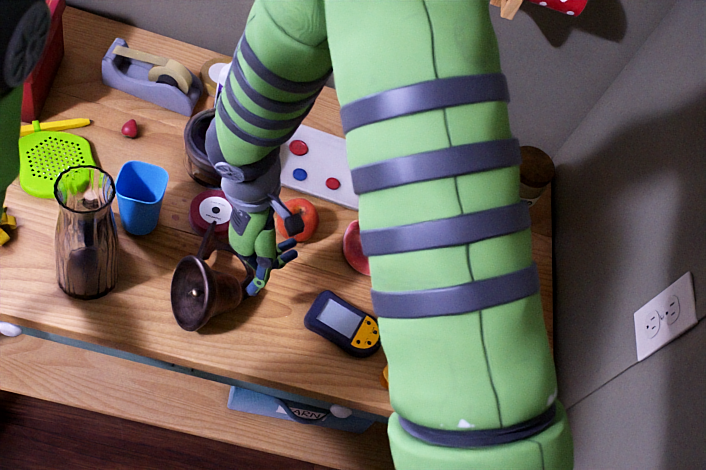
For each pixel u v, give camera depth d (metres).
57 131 1.115
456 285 0.392
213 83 1.217
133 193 1.052
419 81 0.389
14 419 1.602
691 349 0.838
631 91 1.156
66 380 1.460
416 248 0.396
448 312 0.393
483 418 0.394
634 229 1.032
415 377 0.410
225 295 0.983
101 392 1.466
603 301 1.062
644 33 1.145
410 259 0.398
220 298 0.974
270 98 0.612
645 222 1.009
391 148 0.398
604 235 1.113
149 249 1.053
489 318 0.394
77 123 1.118
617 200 1.103
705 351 0.813
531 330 0.411
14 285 0.972
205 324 1.016
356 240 1.130
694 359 0.828
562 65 1.218
